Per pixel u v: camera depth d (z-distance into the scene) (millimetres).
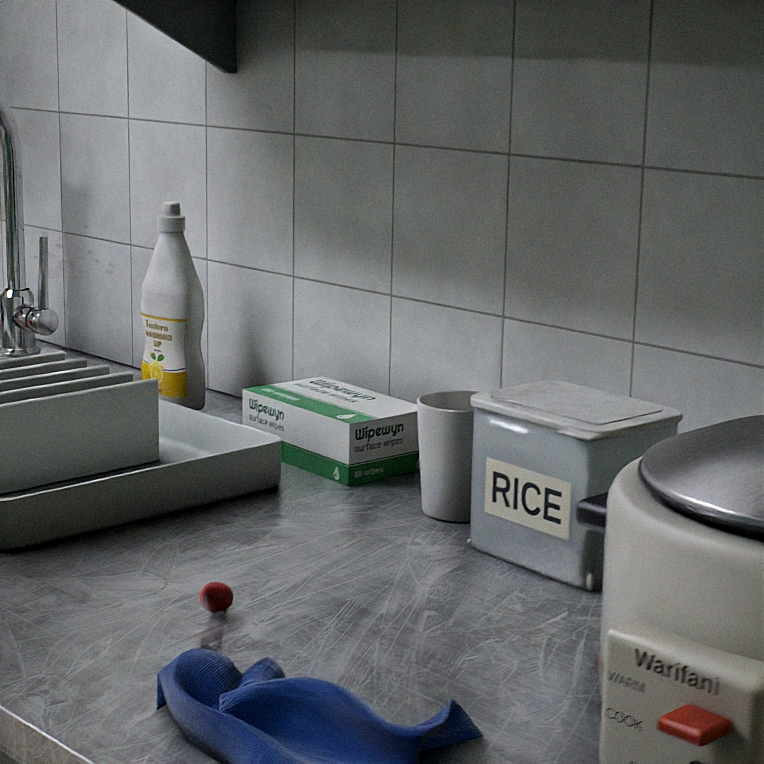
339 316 1607
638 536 830
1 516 1220
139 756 892
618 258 1335
